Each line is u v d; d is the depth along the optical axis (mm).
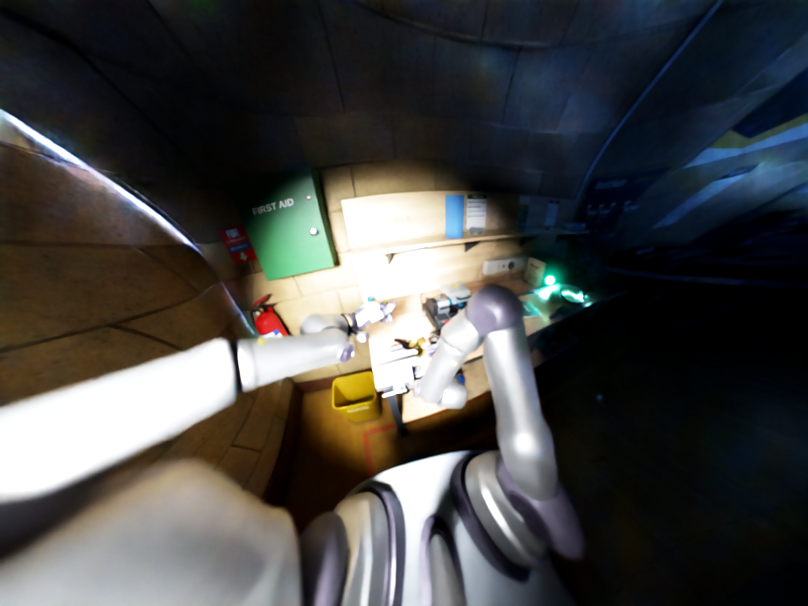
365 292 1056
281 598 161
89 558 106
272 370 194
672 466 846
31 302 415
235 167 562
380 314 495
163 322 523
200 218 608
